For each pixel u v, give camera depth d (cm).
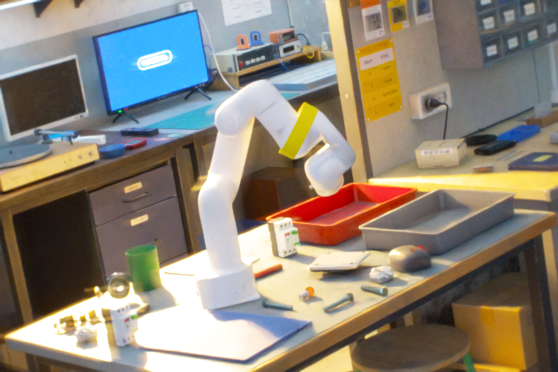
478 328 413.8
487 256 343.0
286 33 628.9
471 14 422.4
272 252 368.3
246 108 323.9
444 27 431.2
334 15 405.4
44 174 490.7
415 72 428.2
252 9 644.7
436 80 435.4
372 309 314.2
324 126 324.5
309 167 325.4
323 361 502.2
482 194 372.3
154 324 329.5
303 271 350.2
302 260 359.6
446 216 375.6
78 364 319.8
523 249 359.1
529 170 392.3
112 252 512.8
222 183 334.4
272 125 323.8
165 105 603.6
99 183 505.7
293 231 362.4
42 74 546.2
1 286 557.1
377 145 417.6
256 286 344.8
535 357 409.1
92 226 508.2
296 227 374.6
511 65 462.3
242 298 334.1
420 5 421.1
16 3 525.8
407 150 427.4
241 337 307.8
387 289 321.4
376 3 407.8
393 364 350.9
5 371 505.5
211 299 332.8
